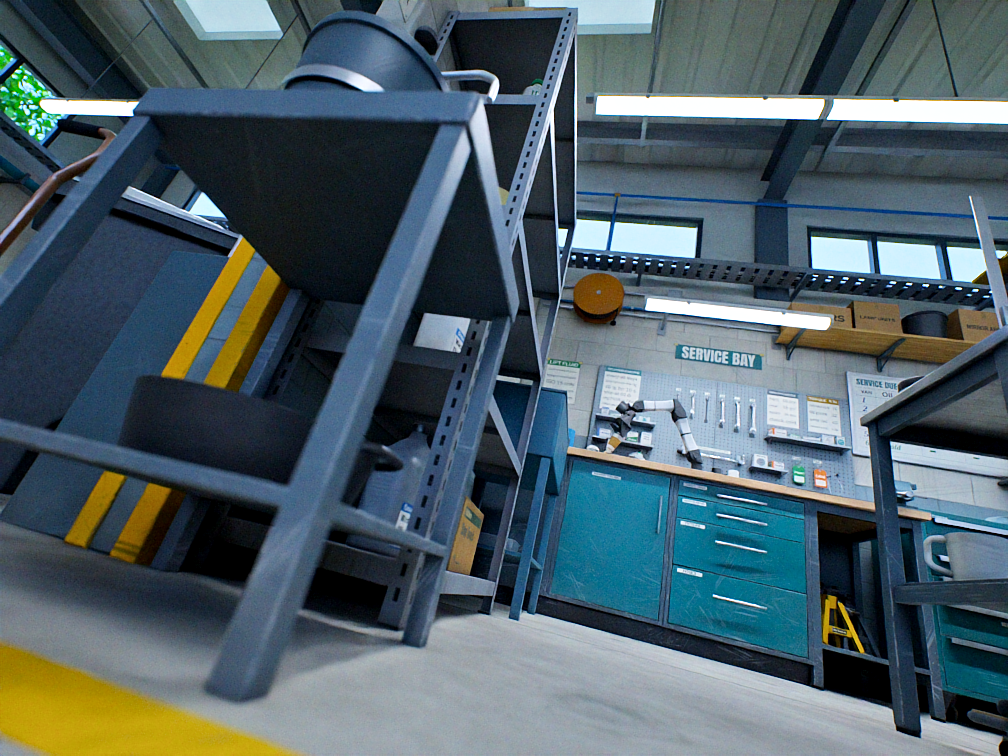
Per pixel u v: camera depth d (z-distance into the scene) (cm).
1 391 146.1
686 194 435.8
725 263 356.5
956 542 119.0
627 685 77.4
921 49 328.5
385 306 41.4
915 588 117.5
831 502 237.3
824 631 222.9
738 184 432.3
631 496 254.7
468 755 30.5
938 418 135.4
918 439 141.8
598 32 366.1
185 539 75.9
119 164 57.9
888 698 252.0
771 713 88.2
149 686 28.5
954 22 310.1
